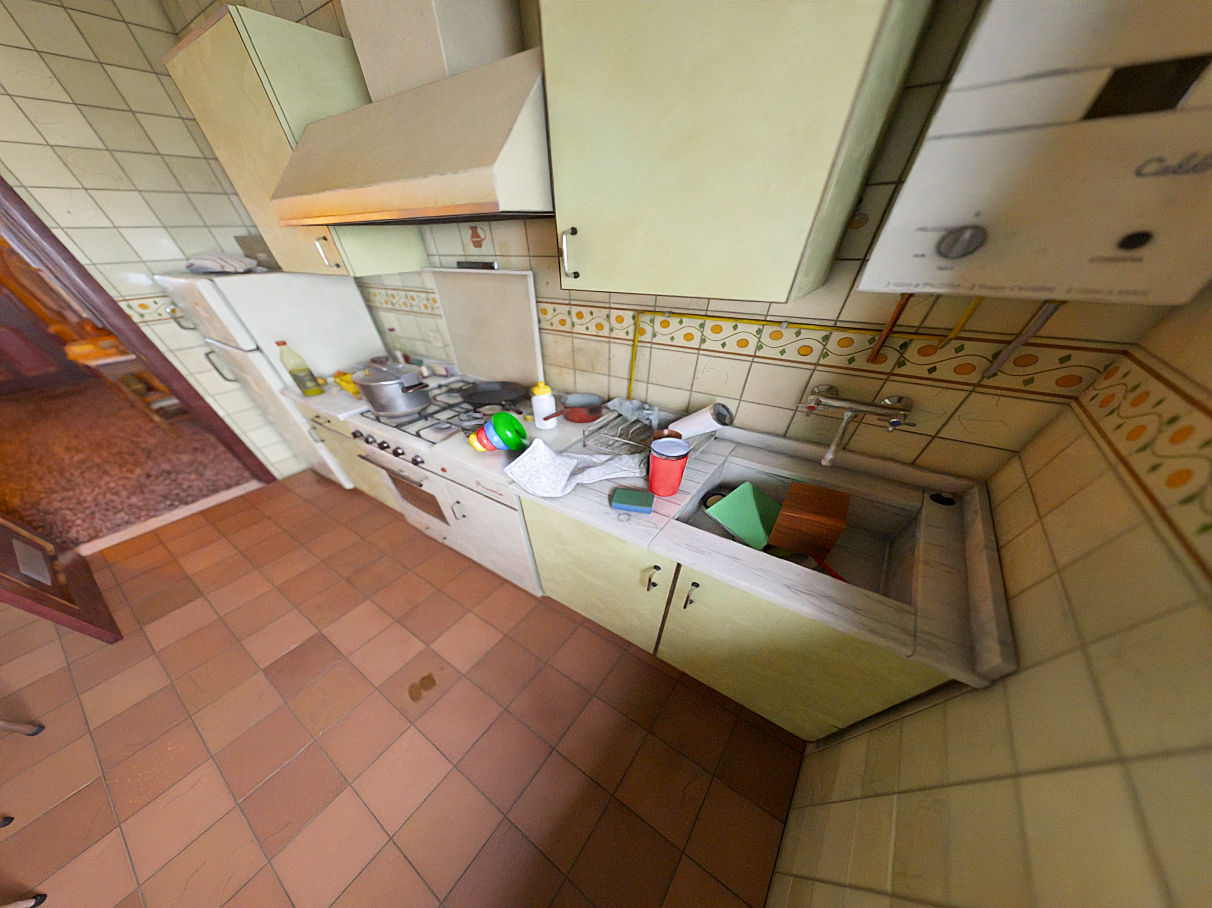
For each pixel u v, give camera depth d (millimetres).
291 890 888
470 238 1284
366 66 850
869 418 949
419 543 1877
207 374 1928
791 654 821
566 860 919
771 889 859
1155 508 453
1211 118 388
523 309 1322
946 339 718
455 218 860
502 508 1154
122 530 2023
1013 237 507
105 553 1874
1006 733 487
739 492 1060
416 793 1037
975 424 836
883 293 783
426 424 1393
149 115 1475
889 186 685
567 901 863
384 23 769
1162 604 390
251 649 1414
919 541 806
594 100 593
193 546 1901
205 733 1177
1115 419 593
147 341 1717
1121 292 487
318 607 1567
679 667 1210
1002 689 530
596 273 776
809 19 433
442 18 718
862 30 418
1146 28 378
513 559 1397
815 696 874
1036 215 486
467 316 1504
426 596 1601
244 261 1556
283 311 1612
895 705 734
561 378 1468
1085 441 634
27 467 2627
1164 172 420
